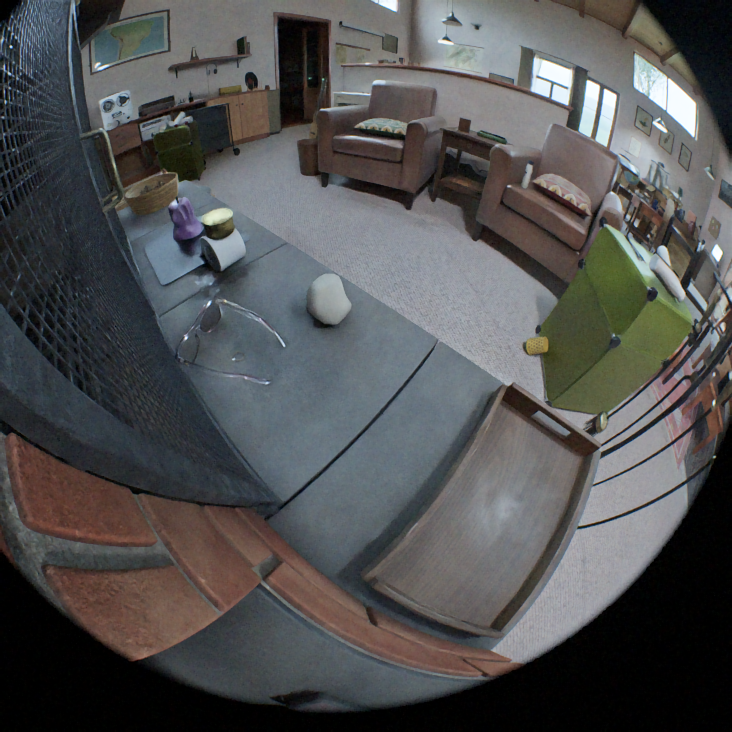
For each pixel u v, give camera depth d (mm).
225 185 2053
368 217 1582
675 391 425
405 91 1658
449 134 1423
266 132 3490
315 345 437
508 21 2768
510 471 251
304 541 215
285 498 258
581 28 1486
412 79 1886
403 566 179
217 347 427
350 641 55
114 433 51
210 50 2458
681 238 399
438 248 1352
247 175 2213
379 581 148
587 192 1005
